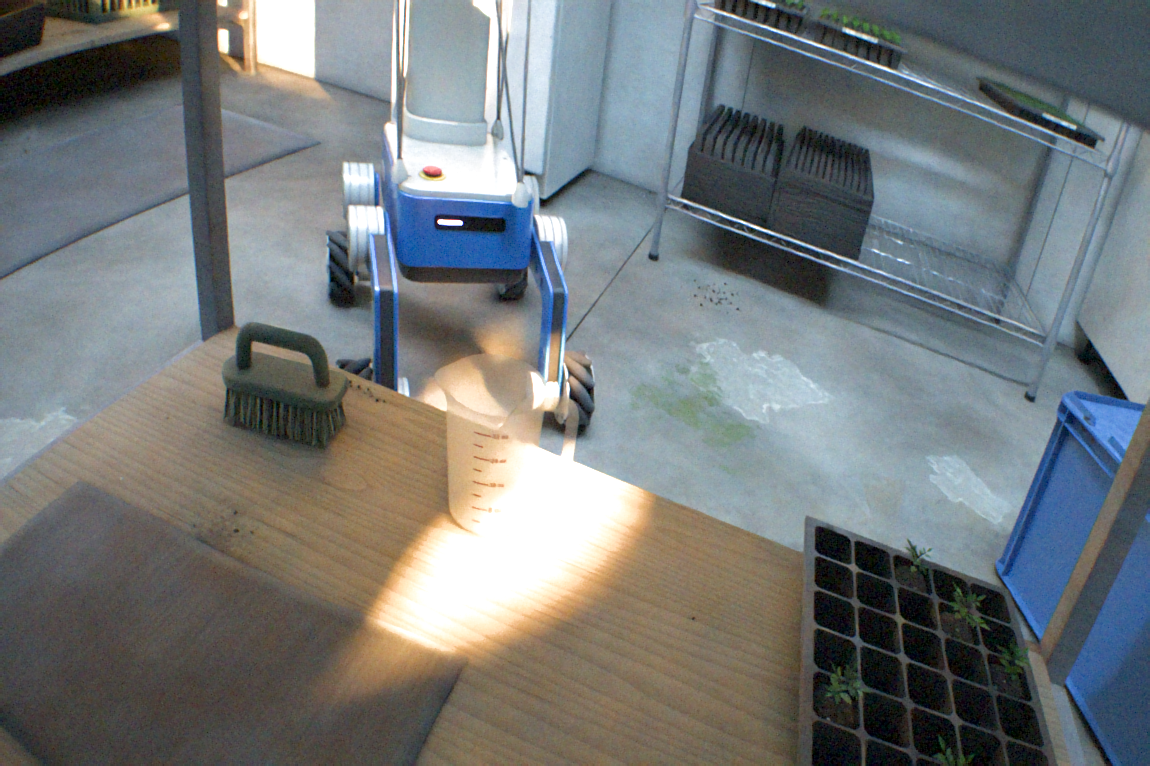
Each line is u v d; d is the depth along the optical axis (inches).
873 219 102.46
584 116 97.65
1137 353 81.28
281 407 32.86
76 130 76.10
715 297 82.51
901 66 86.50
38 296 50.03
